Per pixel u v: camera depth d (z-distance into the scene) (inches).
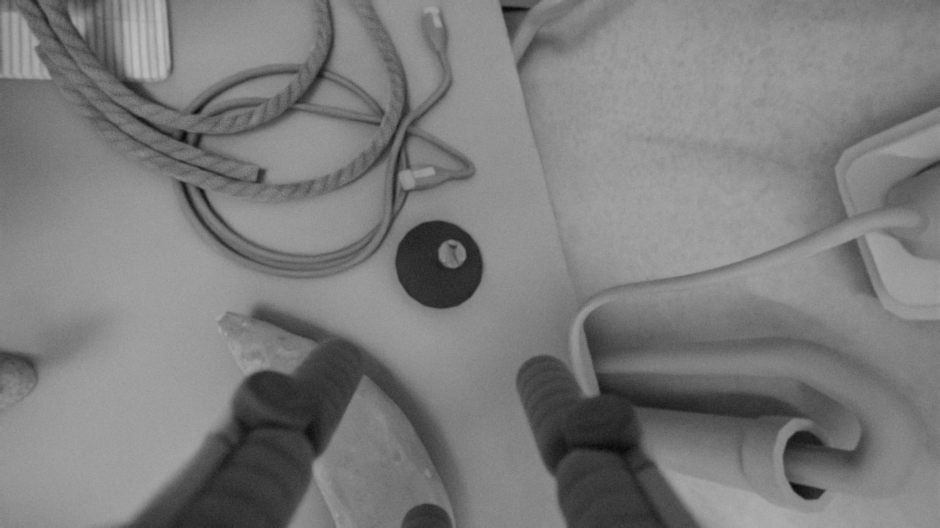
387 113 11.71
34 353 9.04
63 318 9.30
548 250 13.24
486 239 12.68
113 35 10.56
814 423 9.35
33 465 8.69
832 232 5.93
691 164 11.86
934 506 8.22
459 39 13.77
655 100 12.62
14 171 9.55
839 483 8.18
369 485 8.53
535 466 11.79
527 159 13.65
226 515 2.38
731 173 10.85
